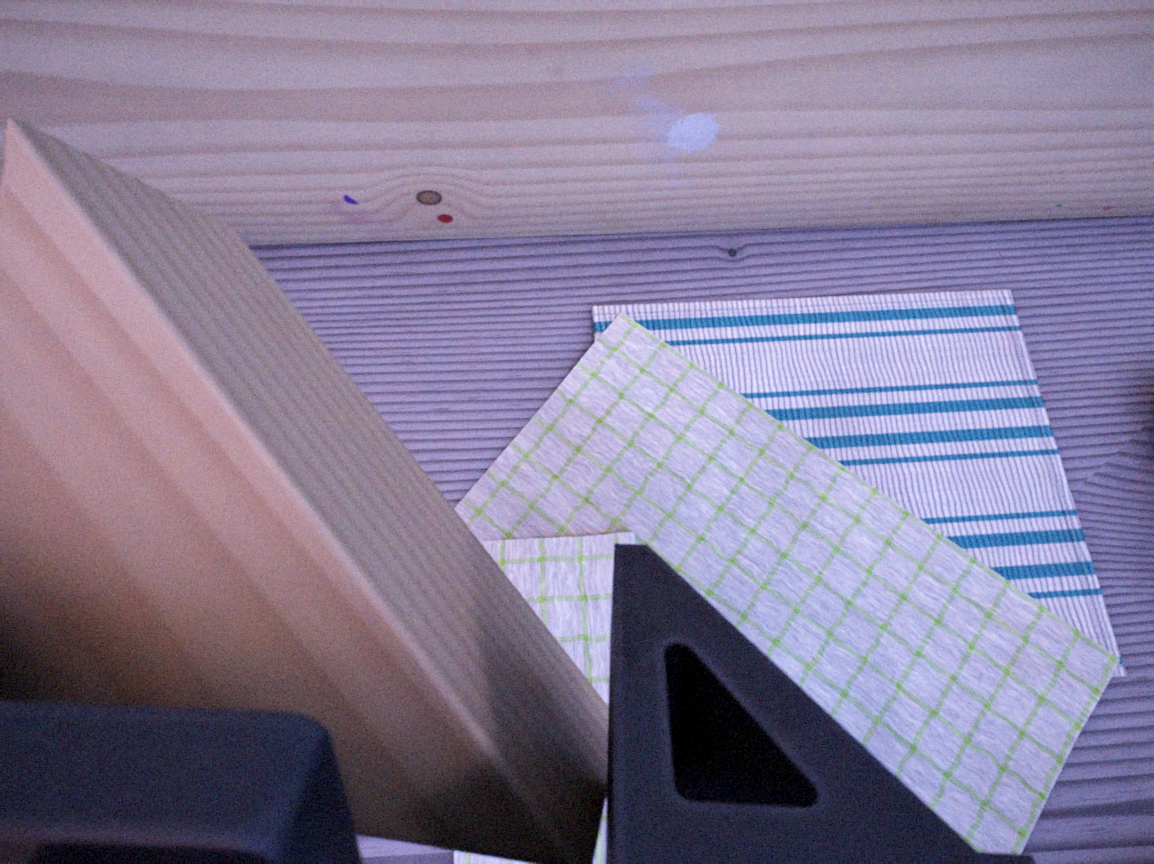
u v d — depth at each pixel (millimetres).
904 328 400
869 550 357
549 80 310
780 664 337
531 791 75
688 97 324
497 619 101
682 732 85
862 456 374
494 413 375
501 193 374
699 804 63
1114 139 370
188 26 275
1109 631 351
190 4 267
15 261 82
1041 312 410
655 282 405
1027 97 339
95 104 306
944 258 419
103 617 80
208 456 79
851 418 381
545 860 74
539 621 116
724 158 362
